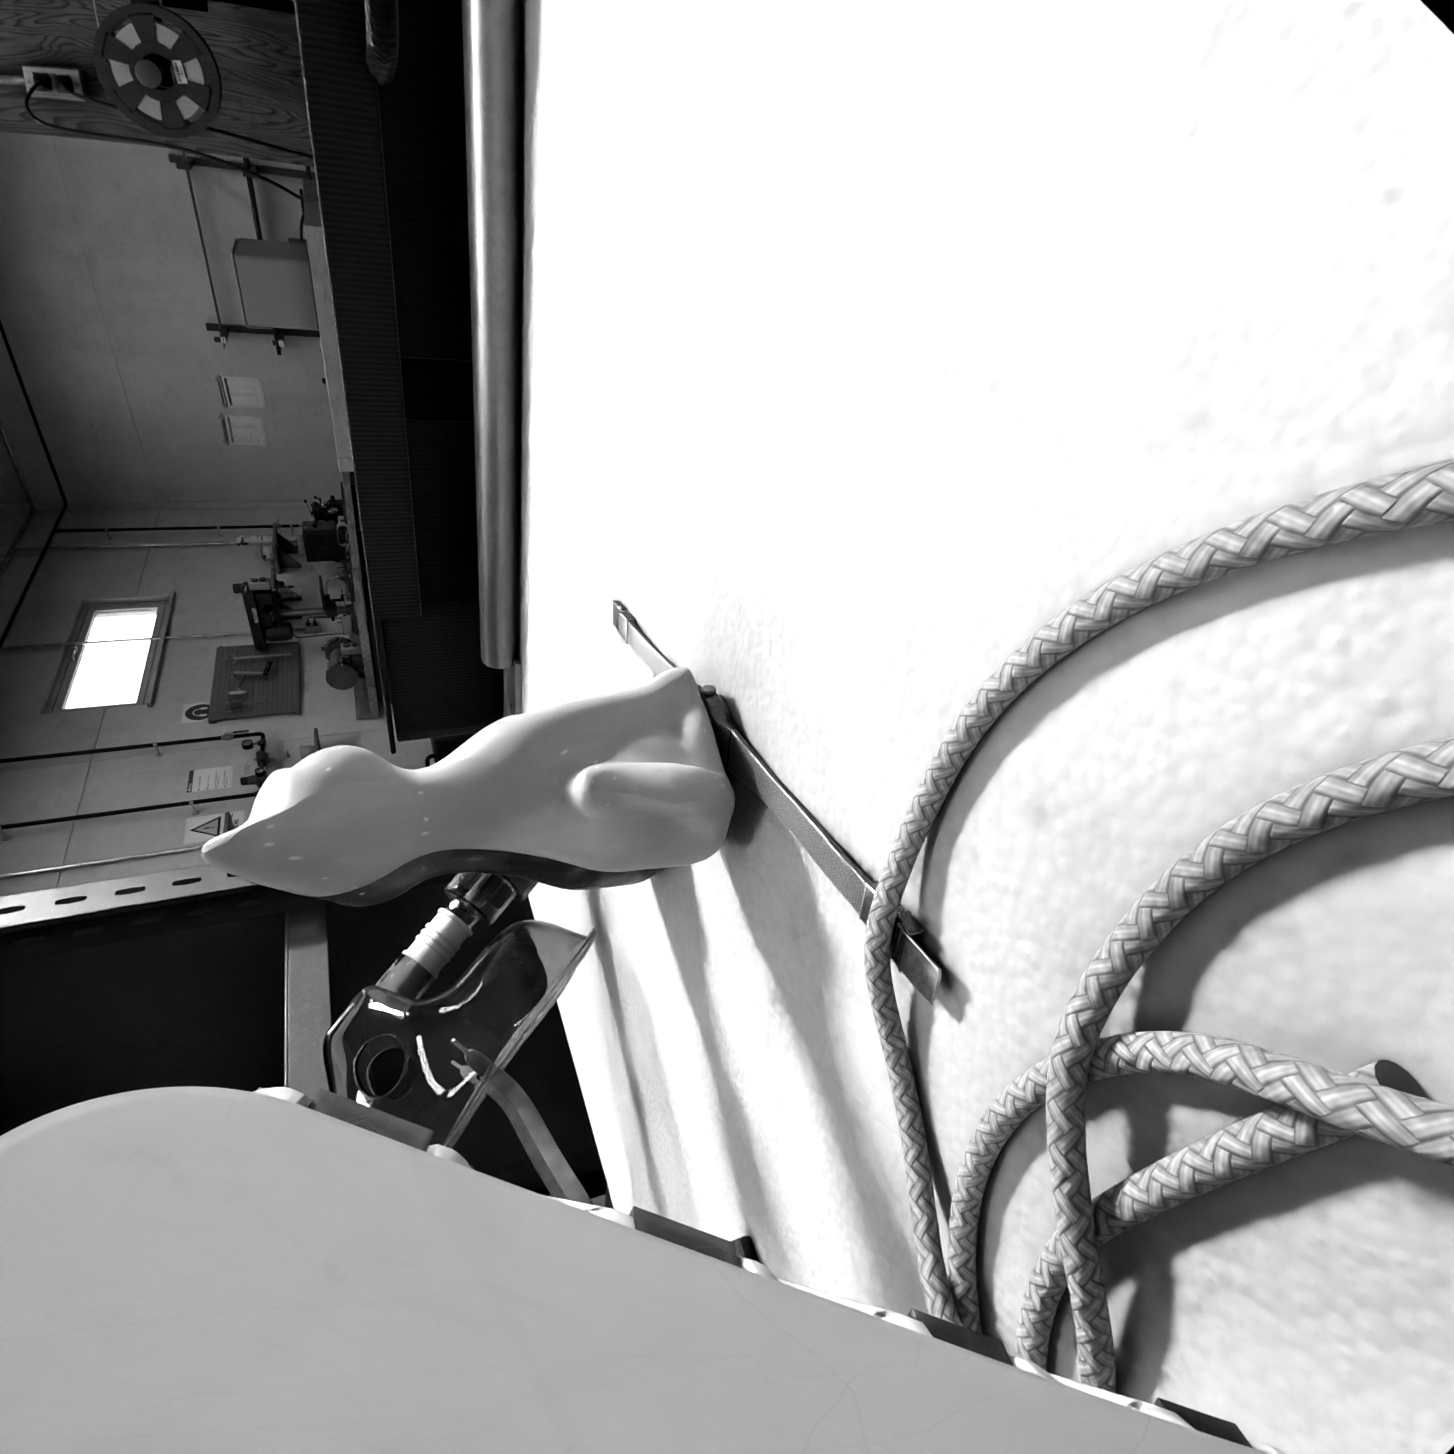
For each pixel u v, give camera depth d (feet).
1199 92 0.246
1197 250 0.253
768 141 0.484
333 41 1.018
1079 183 0.290
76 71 5.081
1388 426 0.212
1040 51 0.298
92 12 5.017
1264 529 0.231
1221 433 0.254
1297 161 0.224
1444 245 0.196
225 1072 2.632
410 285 1.243
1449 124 0.189
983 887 0.388
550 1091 3.569
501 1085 0.930
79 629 15.742
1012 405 0.333
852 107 0.405
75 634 15.603
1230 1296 0.288
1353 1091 0.216
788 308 0.487
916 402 0.389
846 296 0.431
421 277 1.242
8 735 13.156
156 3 4.594
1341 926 0.239
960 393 0.360
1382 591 0.218
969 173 0.338
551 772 0.582
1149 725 0.292
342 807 0.528
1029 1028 0.370
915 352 0.385
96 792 12.524
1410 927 0.222
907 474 0.403
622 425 0.810
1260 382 0.241
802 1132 0.618
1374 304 0.211
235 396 18.766
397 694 1.719
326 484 20.802
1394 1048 0.229
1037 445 0.323
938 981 0.412
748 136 0.505
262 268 4.689
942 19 0.341
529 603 1.403
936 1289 0.423
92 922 2.022
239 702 14.298
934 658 0.401
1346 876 0.236
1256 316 0.240
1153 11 0.256
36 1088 2.352
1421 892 0.218
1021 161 0.312
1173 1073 0.282
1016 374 0.329
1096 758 0.316
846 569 0.465
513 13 0.954
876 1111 0.509
